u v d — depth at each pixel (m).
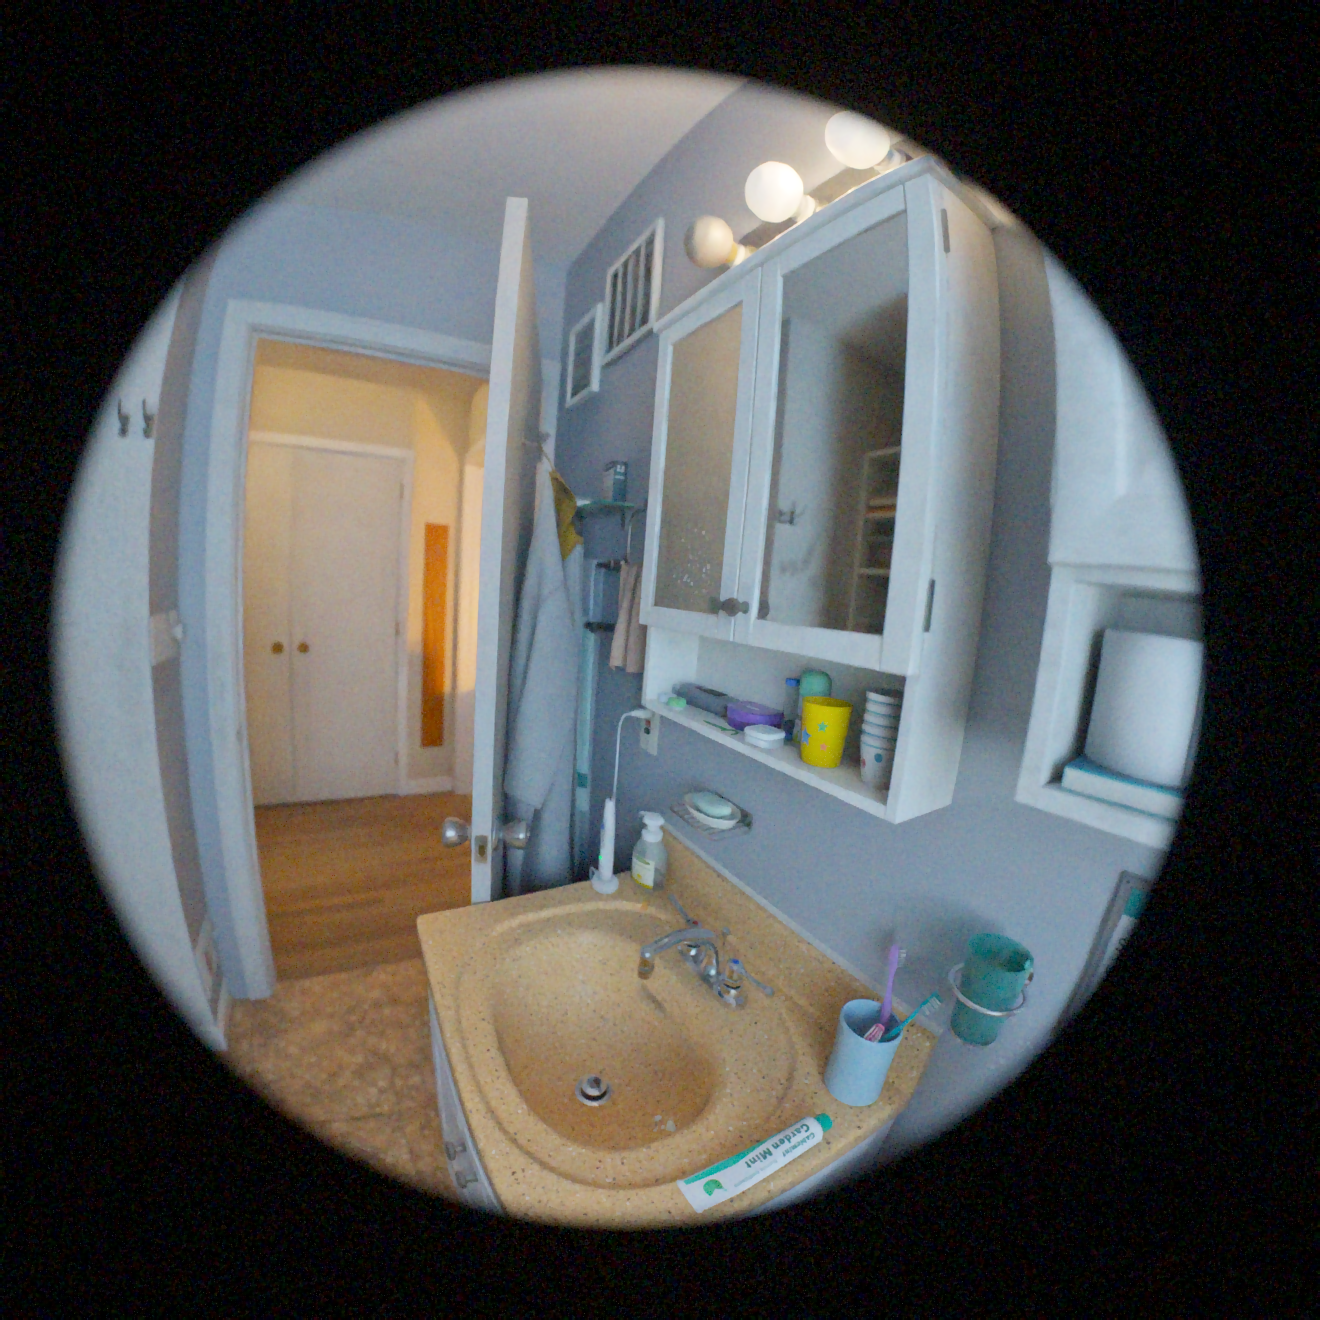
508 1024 0.726
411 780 3.090
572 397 1.495
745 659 0.841
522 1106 0.518
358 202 1.216
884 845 0.618
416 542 2.924
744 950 0.804
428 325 1.416
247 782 1.382
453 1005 0.649
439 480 2.935
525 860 1.166
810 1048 0.610
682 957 0.784
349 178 1.103
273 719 2.678
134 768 1.022
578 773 1.301
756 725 0.711
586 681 1.263
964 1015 0.462
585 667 1.267
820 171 0.673
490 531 0.823
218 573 1.243
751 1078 0.573
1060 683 0.328
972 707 0.527
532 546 1.060
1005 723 0.495
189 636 1.237
